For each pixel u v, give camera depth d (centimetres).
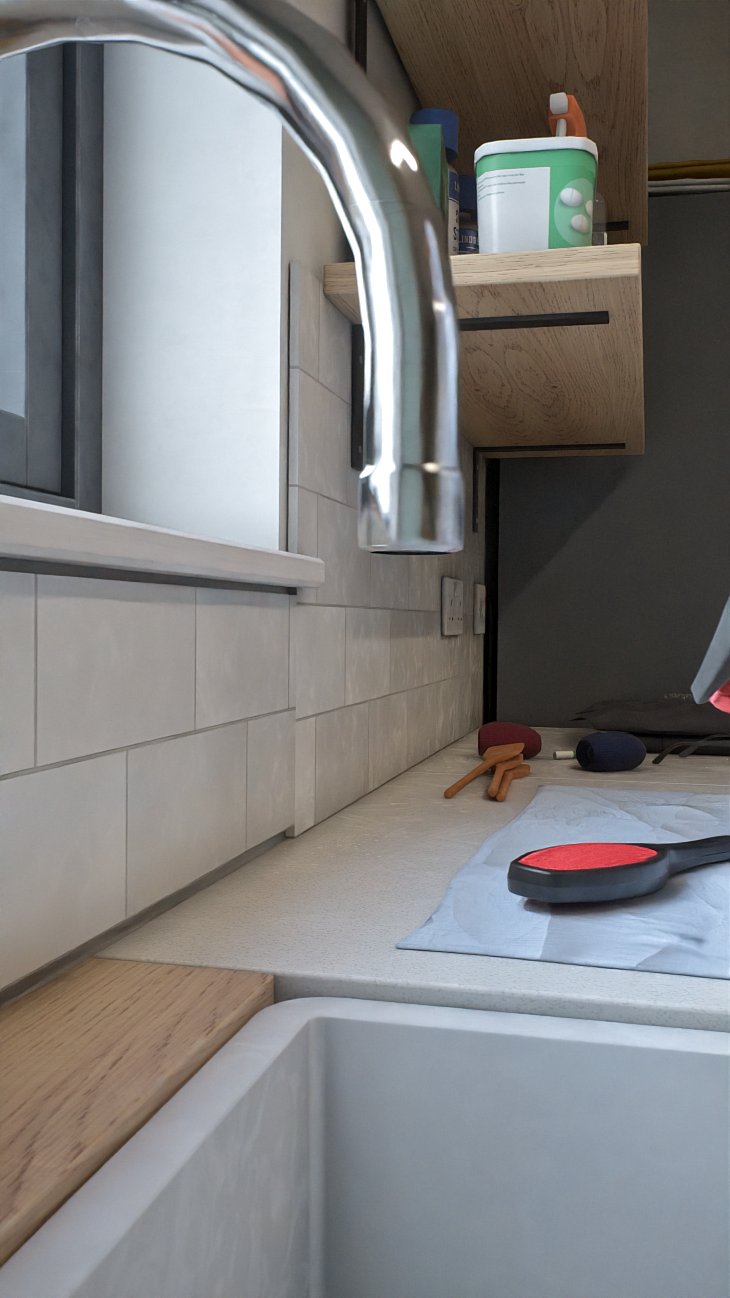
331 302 105.1
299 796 97.6
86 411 94.7
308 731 99.9
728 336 196.5
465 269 99.1
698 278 197.5
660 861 76.3
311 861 87.5
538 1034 54.1
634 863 73.8
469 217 144.4
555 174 101.2
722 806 114.8
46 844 56.4
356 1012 56.8
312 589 100.4
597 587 202.5
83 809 60.1
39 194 89.3
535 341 118.5
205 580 78.8
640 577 200.7
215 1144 44.0
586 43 127.7
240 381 94.7
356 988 59.2
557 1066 53.8
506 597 206.3
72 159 93.0
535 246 102.1
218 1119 44.5
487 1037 54.6
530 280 97.9
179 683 72.2
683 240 198.0
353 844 94.3
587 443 185.2
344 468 110.4
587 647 203.1
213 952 63.3
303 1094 55.2
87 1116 42.4
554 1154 53.8
